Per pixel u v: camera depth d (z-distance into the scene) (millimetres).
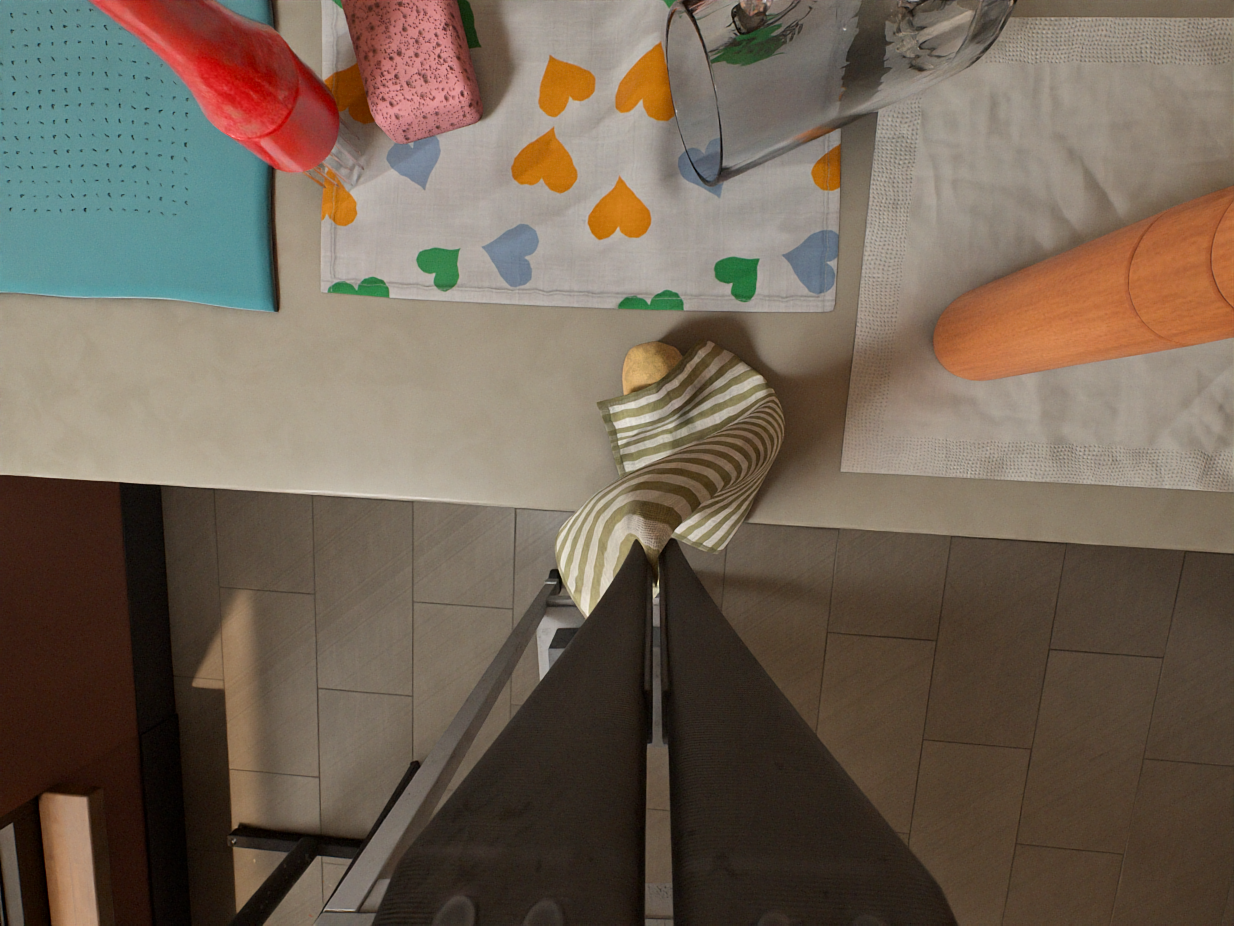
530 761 59
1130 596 1184
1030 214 268
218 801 1407
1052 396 279
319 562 1299
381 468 308
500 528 1258
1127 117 260
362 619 1311
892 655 1238
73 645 1121
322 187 289
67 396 315
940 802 1278
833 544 1212
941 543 1196
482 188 283
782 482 294
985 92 262
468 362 297
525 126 278
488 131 279
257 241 290
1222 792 1230
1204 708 1207
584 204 281
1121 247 164
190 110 284
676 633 81
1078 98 260
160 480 318
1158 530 285
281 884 1238
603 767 58
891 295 277
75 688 1130
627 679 71
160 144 288
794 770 56
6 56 287
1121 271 162
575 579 203
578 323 290
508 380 297
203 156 287
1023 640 1213
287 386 305
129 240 295
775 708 65
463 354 297
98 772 1190
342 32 278
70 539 1103
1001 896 1299
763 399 266
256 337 303
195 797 1410
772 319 283
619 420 250
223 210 289
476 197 284
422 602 1297
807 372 286
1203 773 1227
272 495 1283
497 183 282
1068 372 277
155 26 176
